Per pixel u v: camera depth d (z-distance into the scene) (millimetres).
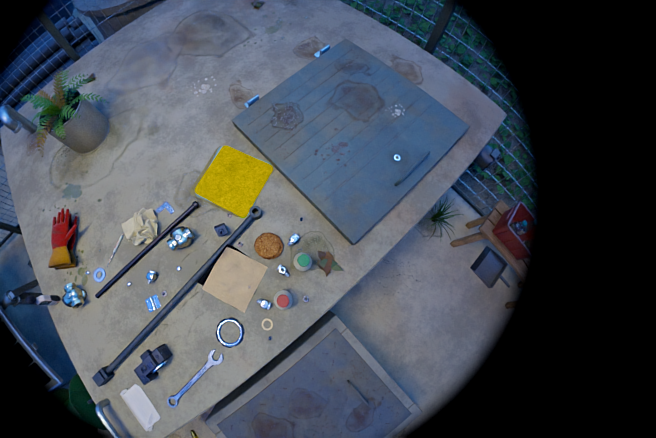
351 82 1076
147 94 1272
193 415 760
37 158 1239
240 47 1303
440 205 1810
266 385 1199
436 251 1704
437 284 1629
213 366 811
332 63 1126
